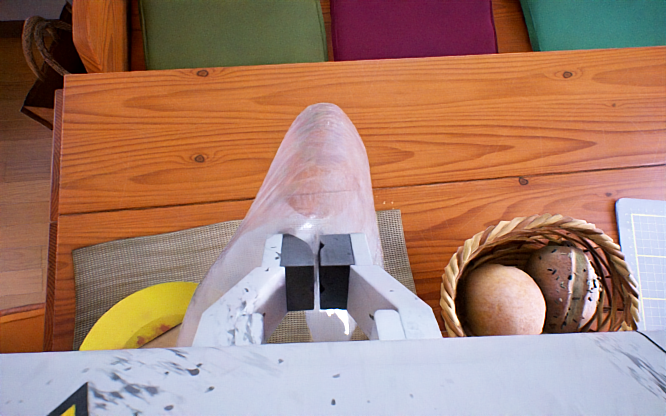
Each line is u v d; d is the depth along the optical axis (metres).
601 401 0.056
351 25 0.752
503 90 0.451
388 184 0.415
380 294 0.086
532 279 0.357
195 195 0.395
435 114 0.437
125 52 0.718
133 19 0.746
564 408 0.055
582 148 0.444
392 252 0.396
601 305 0.372
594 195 0.432
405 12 0.771
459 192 0.420
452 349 0.064
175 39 0.712
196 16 0.723
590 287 0.347
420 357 0.062
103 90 0.410
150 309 0.356
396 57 0.748
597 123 0.452
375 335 0.078
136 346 0.352
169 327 0.357
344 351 0.063
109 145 0.398
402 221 0.407
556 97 0.455
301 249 0.100
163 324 0.357
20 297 1.036
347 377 0.058
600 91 0.462
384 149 0.423
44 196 1.096
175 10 0.721
